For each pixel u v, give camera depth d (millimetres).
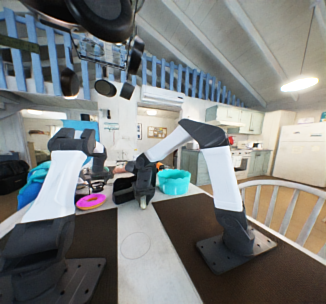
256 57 2321
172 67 2453
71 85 789
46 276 182
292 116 2779
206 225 353
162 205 462
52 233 192
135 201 493
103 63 1070
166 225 351
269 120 2768
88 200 472
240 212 238
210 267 230
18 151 2340
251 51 2250
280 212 1333
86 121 1717
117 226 344
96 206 435
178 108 2278
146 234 317
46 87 1784
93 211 419
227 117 2385
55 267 193
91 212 410
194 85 2727
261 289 200
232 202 248
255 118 2752
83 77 1907
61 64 2927
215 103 2602
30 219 198
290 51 2043
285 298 189
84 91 1943
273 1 1586
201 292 195
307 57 2042
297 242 392
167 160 3712
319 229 1074
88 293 185
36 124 4675
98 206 451
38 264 179
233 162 2109
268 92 3011
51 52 1714
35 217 201
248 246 245
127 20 429
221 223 264
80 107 2519
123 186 607
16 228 186
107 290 195
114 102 1822
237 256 249
